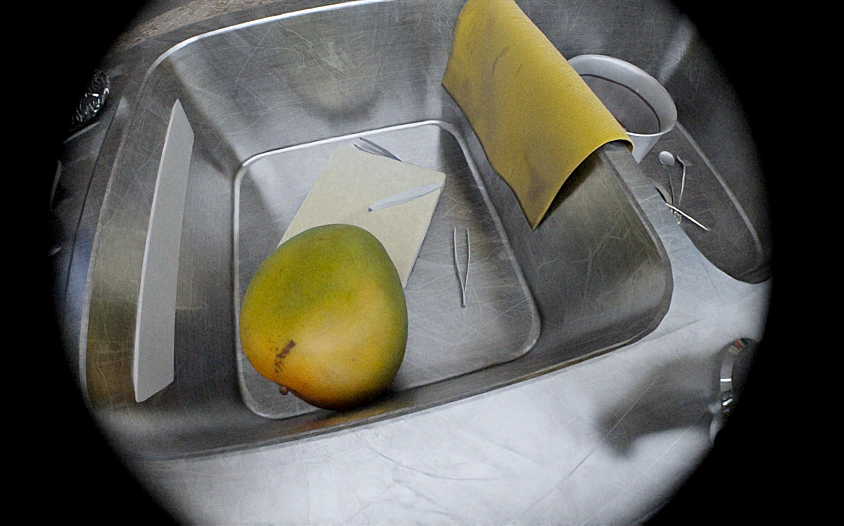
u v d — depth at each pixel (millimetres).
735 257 355
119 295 190
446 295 340
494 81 298
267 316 198
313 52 336
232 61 319
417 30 343
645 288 183
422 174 386
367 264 231
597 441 130
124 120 231
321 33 321
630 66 390
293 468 127
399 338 222
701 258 169
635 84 399
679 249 172
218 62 315
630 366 144
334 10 304
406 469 127
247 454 129
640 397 137
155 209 243
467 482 125
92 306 165
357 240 247
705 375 140
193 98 324
